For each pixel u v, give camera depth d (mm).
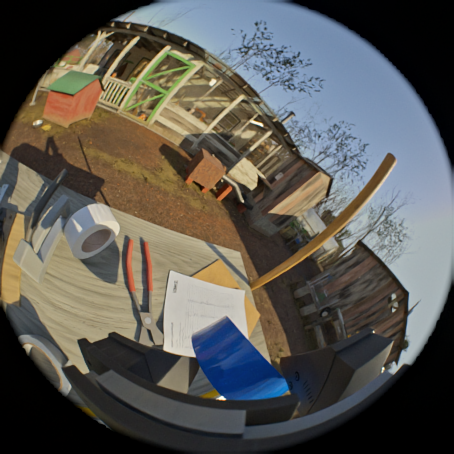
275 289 2172
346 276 3446
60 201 122
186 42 807
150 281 252
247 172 4304
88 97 648
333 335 2747
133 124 2125
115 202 1031
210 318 300
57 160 552
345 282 3390
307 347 1632
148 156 1855
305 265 5378
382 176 131
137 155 1664
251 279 1855
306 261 6143
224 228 2212
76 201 201
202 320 282
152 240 333
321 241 280
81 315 107
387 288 1886
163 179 1813
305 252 317
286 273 3015
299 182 2409
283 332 1535
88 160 922
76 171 758
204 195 2419
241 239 2395
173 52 1066
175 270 331
